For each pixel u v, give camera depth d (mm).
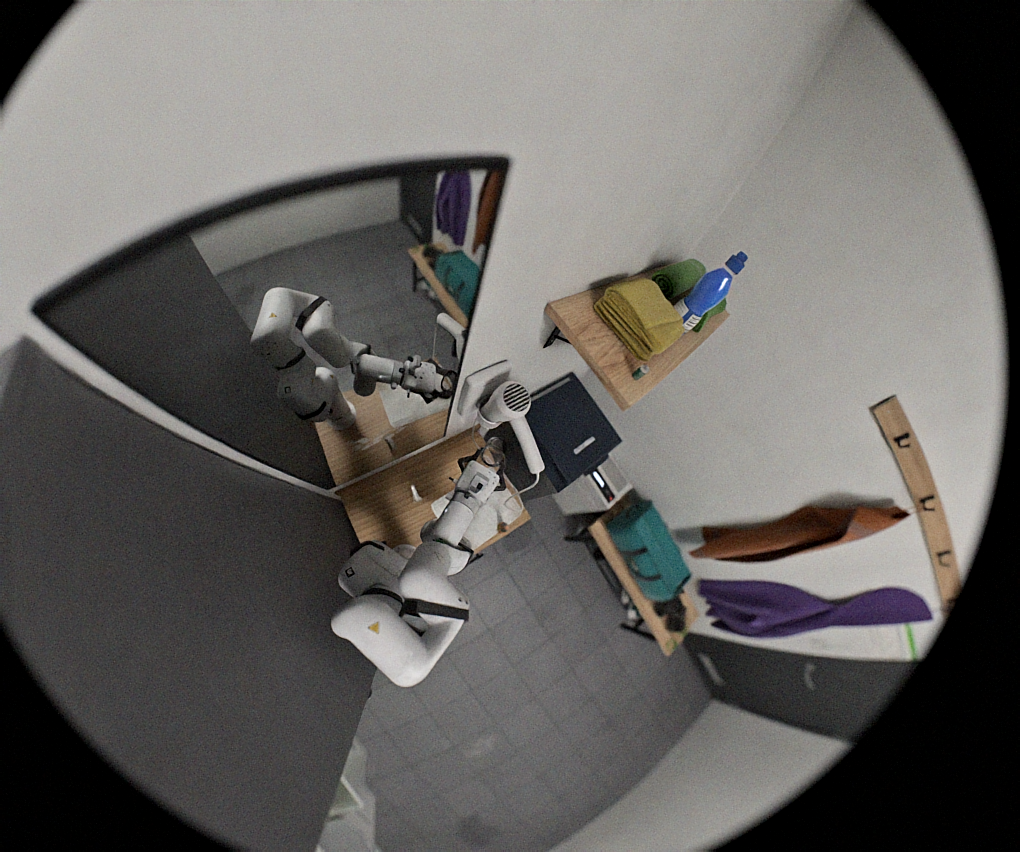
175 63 57
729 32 139
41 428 74
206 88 78
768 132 358
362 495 919
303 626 310
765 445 704
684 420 1018
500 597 1427
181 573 164
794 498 608
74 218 68
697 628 1112
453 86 152
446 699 1035
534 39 135
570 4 113
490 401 601
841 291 388
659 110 235
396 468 950
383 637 297
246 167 128
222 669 133
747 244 594
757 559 699
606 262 517
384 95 138
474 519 937
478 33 122
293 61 93
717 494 928
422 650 310
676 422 1059
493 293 413
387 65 121
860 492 384
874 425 350
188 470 253
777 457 664
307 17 76
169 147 87
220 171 119
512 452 1132
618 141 260
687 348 542
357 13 86
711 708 901
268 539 370
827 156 293
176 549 175
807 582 530
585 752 835
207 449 322
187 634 126
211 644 143
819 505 518
